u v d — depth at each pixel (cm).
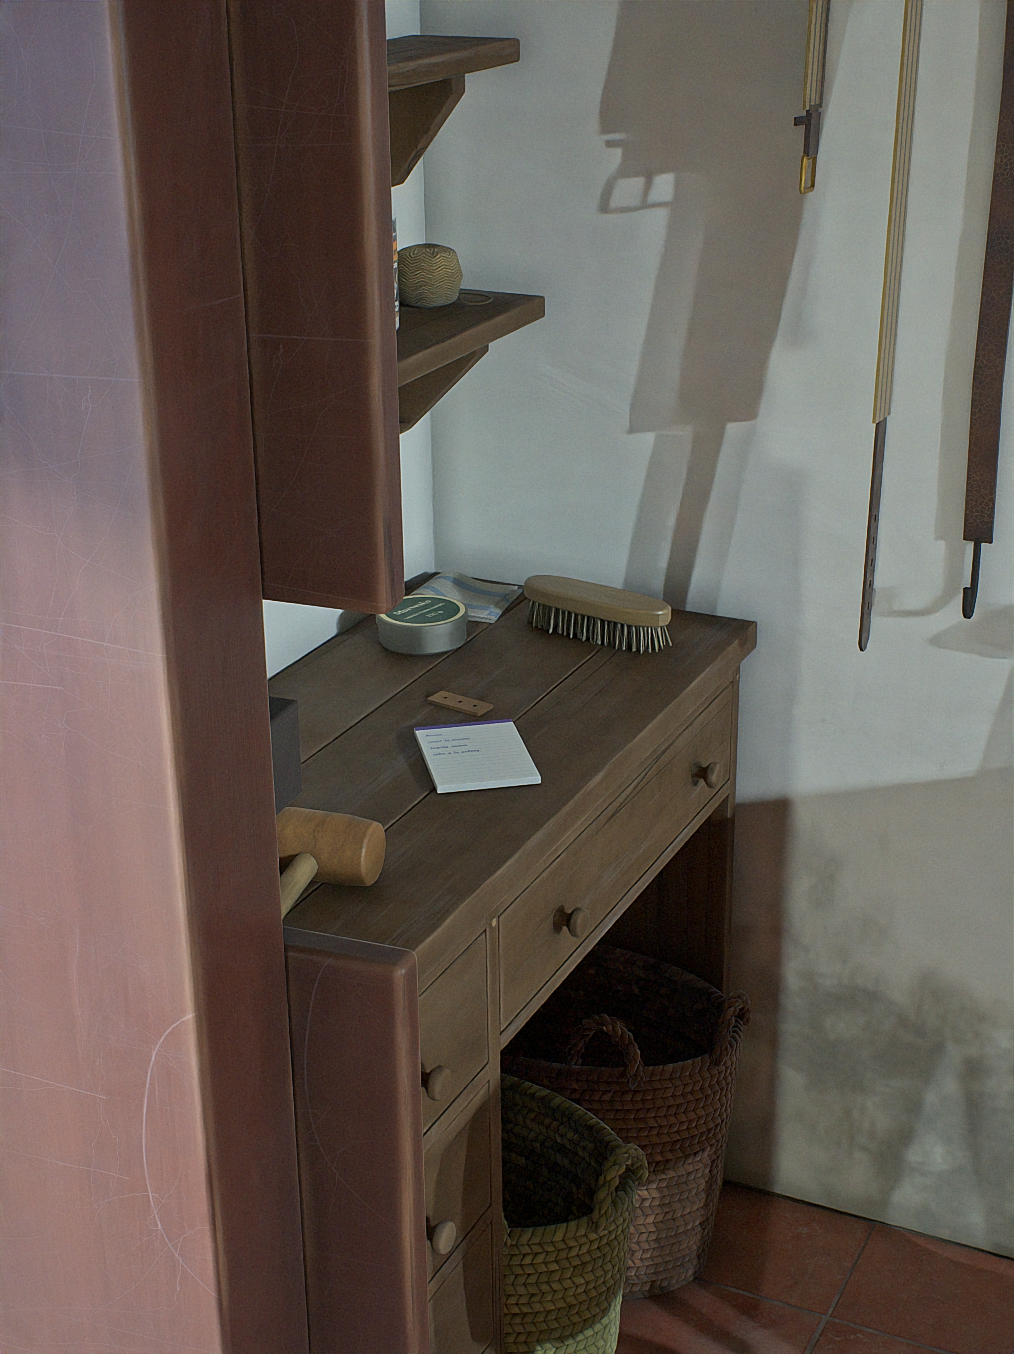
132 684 48.5
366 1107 57.1
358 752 214.6
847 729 249.0
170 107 44.7
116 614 47.9
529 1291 217.9
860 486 237.2
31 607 48.7
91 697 49.1
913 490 234.6
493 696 227.9
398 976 55.2
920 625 240.1
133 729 49.0
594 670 234.6
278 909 55.0
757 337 236.2
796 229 229.6
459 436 258.3
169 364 46.0
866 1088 266.3
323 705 226.1
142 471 46.2
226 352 48.4
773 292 233.4
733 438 242.0
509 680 232.1
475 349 228.8
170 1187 54.1
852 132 223.1
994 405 225.5
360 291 48.1
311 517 50.8
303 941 56.4
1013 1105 257.3
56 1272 56.9
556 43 234.4
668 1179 250.2
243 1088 54.4
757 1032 270.4
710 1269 263.9
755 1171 278.8
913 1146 266.2
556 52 234.7
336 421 49.6
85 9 42.5
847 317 230.7
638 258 239.2
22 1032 54.0
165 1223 54.7
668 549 251.0
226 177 47.3
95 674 48.8
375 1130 57.3
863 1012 262.4
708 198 232.9
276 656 234.9
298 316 48.9
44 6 42.8
